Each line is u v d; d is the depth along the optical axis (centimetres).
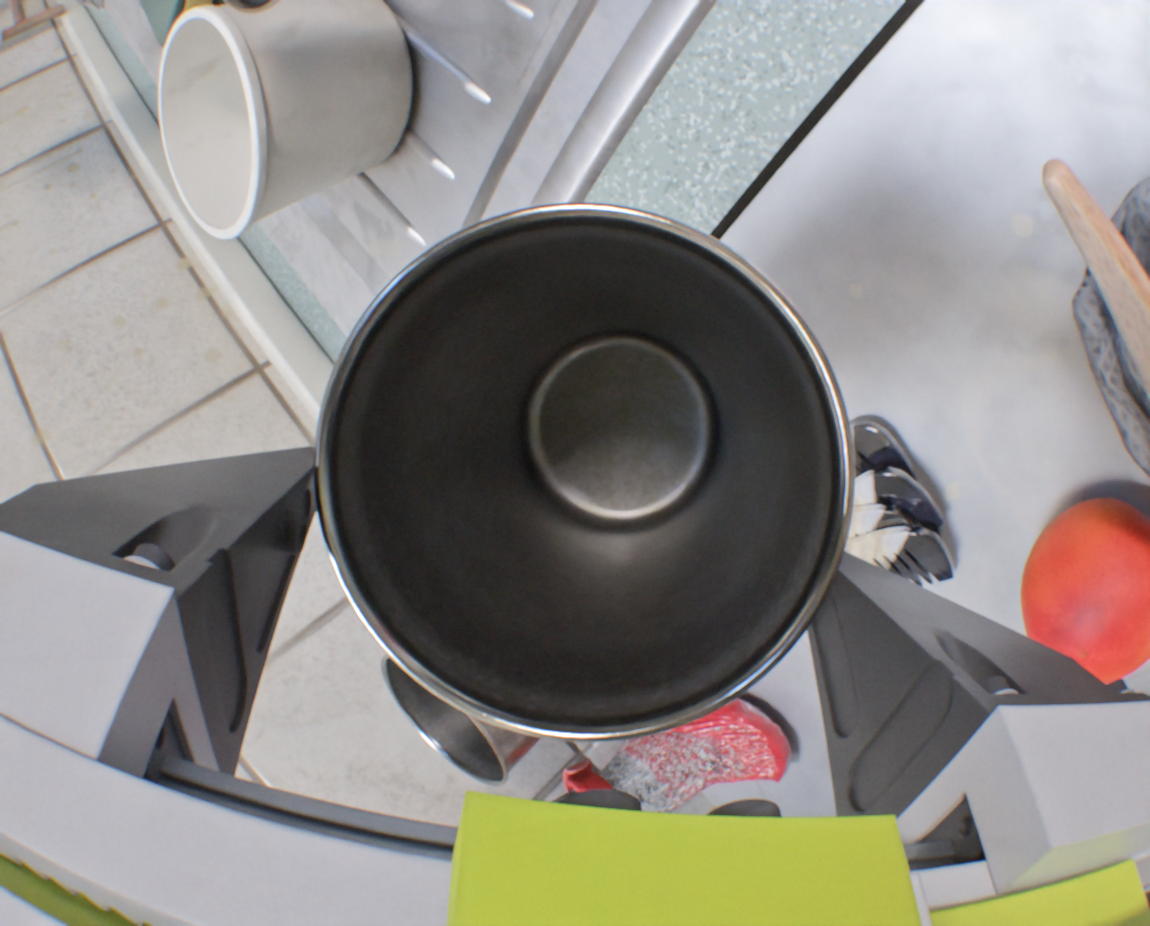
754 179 22.2
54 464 34.6
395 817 6.3
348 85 26.0
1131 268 9.5
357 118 27.3
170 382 40.8
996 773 6.7
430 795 37.0
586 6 21.9
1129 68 12.4
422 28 27.3
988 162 17.0
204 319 43.7
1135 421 15.0
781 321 10.2
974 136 16.8
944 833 7.3
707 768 35.0
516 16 24.3
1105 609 16.0
